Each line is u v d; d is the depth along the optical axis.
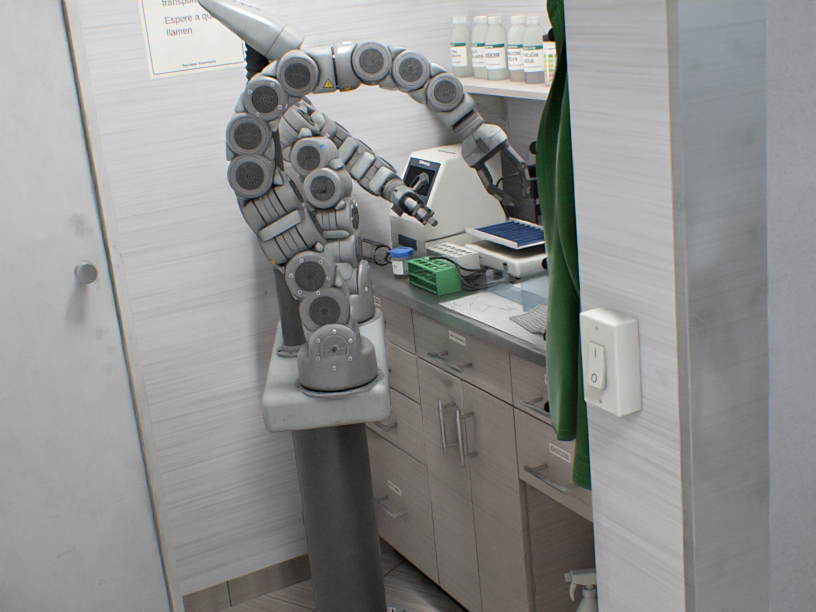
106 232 2.920
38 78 2.787
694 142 1.254
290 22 3.030
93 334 2.984
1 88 2.753
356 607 2.754
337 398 2.387
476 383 2.670
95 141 2.858
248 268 3.122
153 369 3.059
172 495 3.161
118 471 3.095
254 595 3.341
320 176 2.722
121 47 2.843
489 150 2.262
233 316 3.132
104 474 3.079
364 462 2.693
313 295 2.331
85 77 2.814
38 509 3.015
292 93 2.224
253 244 3.114
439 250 3.003
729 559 1.420
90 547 3.104
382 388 2.390
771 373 1.457
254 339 3.175
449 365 2.672
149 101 2.903
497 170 3.146
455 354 2.729
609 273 1.414
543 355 2.362
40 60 2.781
